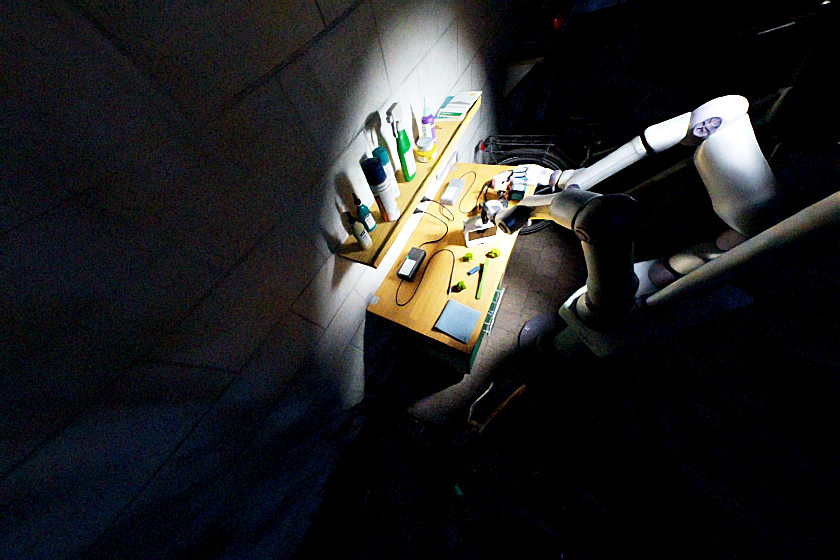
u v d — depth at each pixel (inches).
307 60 21.17
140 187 15.07
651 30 123.67
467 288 38.98
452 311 37.14
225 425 24.86
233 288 21.10
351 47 24.52
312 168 24.27
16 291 13.12
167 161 15.66
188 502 24.44
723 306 31.12
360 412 53.60
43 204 12.91
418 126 39.08
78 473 17.25
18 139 12.11
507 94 74.27
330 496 46.86
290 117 21.11
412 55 32.88
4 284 12.84
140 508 21.09
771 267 61.09
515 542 46.53
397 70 31.12
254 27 17.67
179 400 20.47
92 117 13.30
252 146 19.24
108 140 13.81
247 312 22.87
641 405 52.41
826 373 50.57
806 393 49.61
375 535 51.29
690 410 50.76
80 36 12.67
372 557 49.89
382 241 29.92
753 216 26.09
